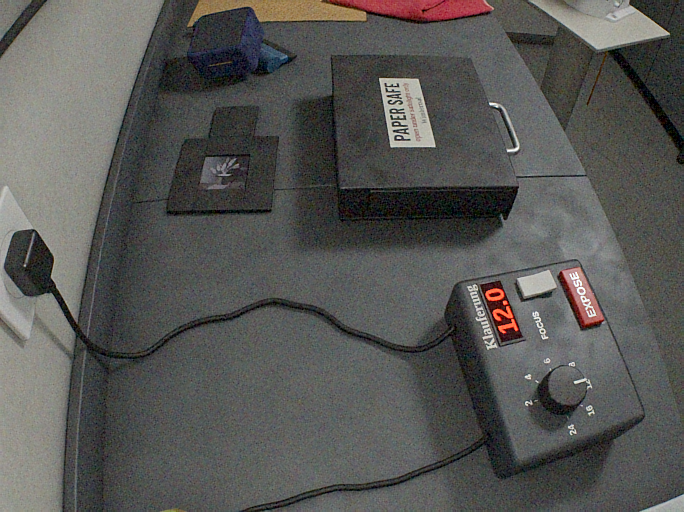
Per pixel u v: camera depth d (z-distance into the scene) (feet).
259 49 2.440
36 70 1.218
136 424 1.491
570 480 1.398
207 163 2.109
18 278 1.030
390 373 1.617
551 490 1.384
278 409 1.543
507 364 1.401
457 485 1.408
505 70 2.563
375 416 1.535
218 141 2.172
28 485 1.008
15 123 1.122
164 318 1.710
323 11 2.853
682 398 4.291
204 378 1.593
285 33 2.716
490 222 1.966
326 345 1.669
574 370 1.317
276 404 1.552
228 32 2.298
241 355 1.642
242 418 1.522
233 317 1.707
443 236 1.924
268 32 2.725
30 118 1.206
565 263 1.600
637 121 6.694
